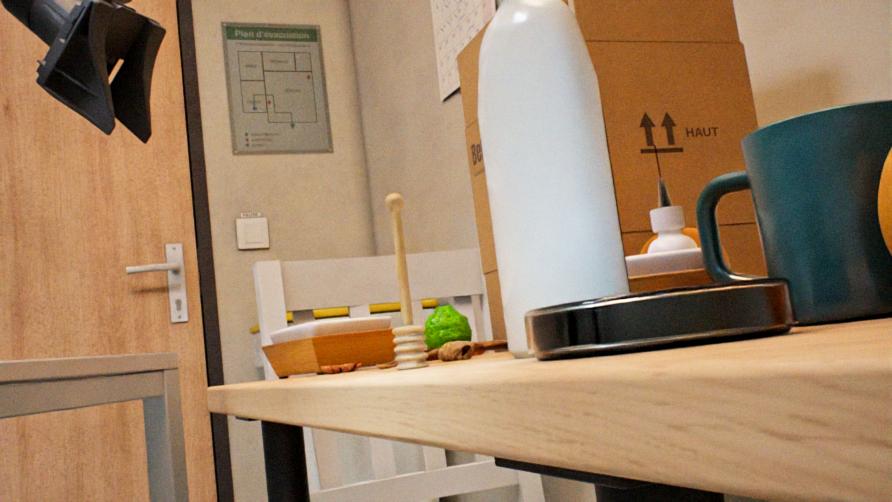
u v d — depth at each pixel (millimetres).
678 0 821
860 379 139
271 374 1232
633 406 198
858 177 369
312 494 1210
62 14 802
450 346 665
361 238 2334
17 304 1999
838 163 372
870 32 848
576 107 404
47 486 1958
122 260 2100
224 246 2195
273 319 1256
